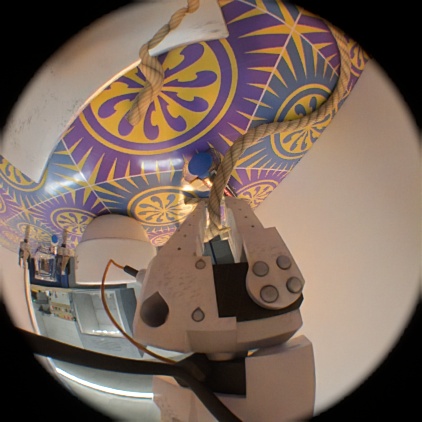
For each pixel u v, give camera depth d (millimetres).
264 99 63
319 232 125
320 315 106
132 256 109
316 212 127
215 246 2974
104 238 97
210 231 113
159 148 84
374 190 51
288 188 166
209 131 83
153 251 144
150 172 102
